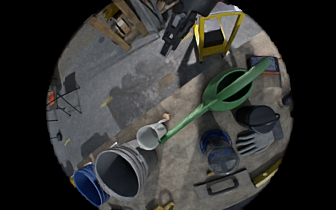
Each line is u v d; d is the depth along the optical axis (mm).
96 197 568
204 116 555
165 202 622
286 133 447
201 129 560
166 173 615
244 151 507
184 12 188
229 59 516
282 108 454
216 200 543
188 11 184
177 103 589
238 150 505
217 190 529
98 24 962
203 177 561
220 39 956
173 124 598
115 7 1338
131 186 520
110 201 744
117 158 605
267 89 473
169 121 603
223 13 557
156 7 1041
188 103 574
